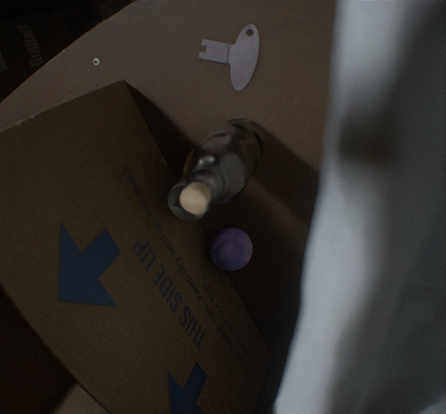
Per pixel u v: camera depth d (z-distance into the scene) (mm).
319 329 74
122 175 256
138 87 283
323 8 213
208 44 248
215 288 324
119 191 249
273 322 362
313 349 77
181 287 282
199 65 260
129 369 210
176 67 266
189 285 291
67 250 196
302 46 231
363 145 53
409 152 54
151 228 270
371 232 59
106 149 247
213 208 318
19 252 167
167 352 245
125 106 277
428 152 67
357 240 60
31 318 162
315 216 292
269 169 285
